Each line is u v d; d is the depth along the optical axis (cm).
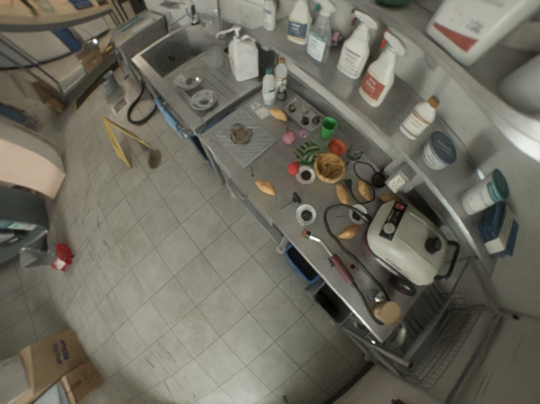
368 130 103.0
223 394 154.3
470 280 95.5
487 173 57.2
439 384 75.1
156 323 169.5
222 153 112.3
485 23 25.3
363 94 66.2
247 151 111.9
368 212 105.0
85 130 225.6
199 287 179.4
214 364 162.1
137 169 208.2
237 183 119.0
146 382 151.4
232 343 167.6
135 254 185.3
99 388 139.7
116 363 153.1
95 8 192.1
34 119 241.6
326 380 159.2
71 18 187.2
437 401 65.2
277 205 105.2
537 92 26.0
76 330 155.9
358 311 92.5
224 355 164.6
